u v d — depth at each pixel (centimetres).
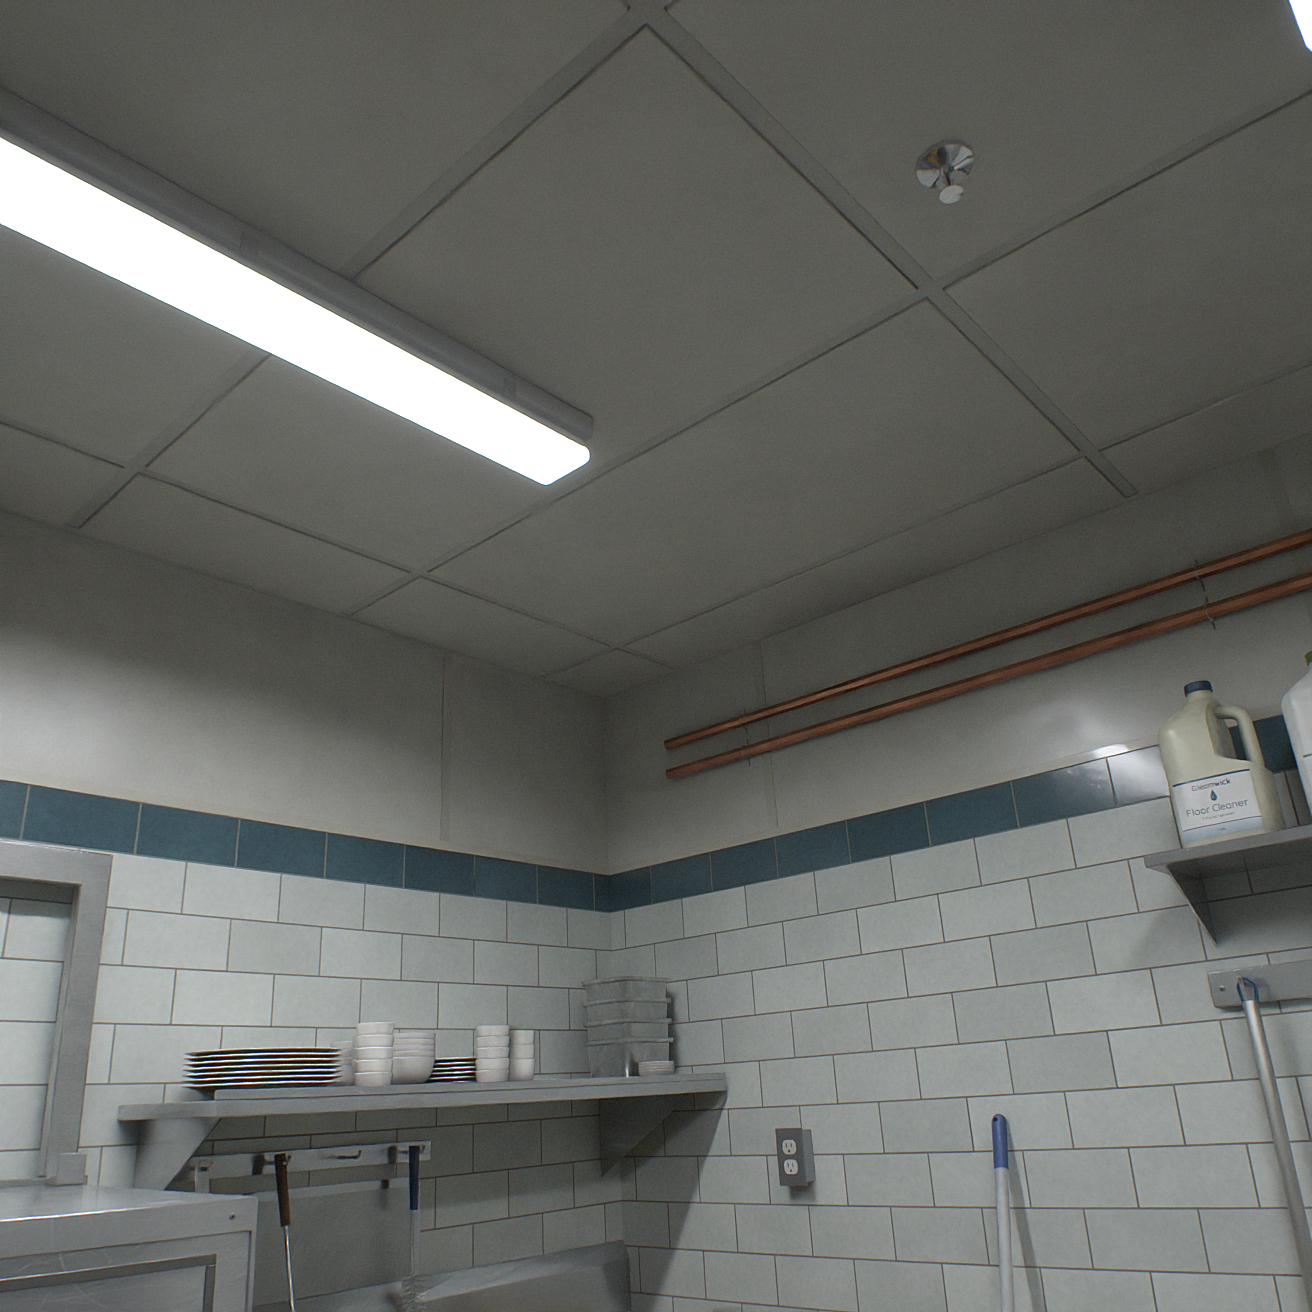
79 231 122.3
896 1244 208.9
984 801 220.4
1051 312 159.4
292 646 233.4
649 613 252.5
